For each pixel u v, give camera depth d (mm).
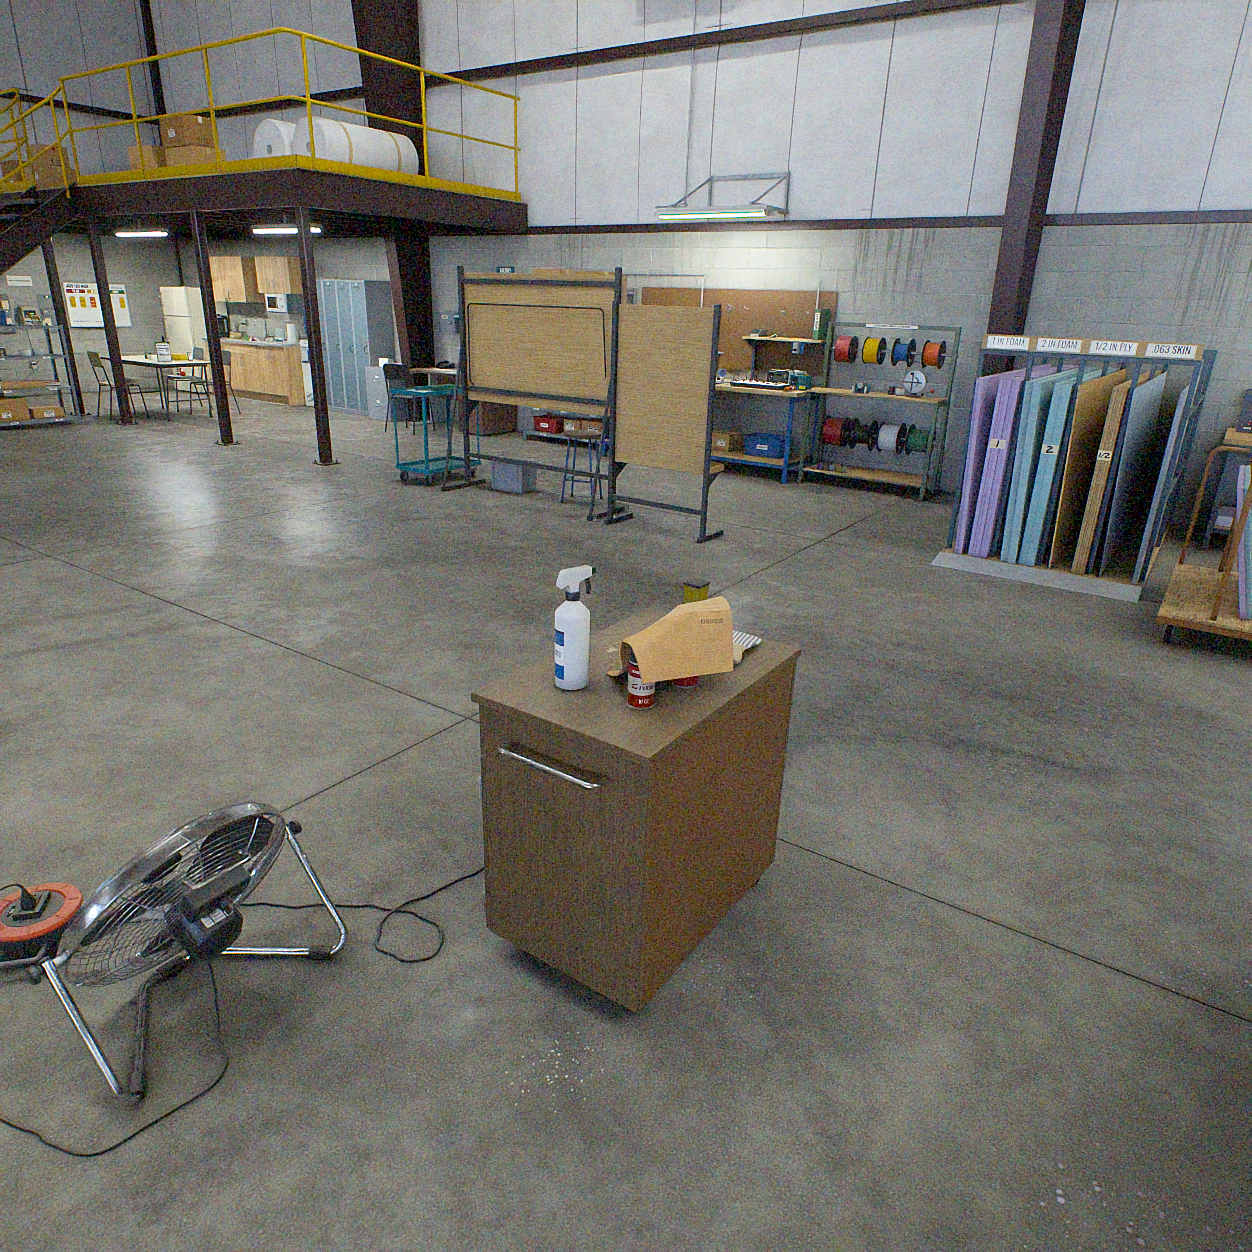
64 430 10489
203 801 3035
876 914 2579
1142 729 3785
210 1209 1695
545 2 9713
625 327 6400
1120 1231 1709
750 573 5794
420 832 2900
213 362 9558
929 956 2418
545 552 6120
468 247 11139
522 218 10415
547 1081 1995
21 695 3767
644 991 2087
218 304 14215
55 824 2880
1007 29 7373
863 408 8818
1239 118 6673
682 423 6355
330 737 3497
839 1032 2155
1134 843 2966
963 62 7610
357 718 3659
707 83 8956
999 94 7527
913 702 3974
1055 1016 2226
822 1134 1889
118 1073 1980
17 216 9989
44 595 4972
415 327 11756
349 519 6834
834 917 2560
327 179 8209
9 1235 1638
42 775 3163
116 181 9664
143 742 3413
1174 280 7068
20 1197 1706
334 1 11456
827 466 8878
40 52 12715
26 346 13294
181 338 14122
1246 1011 2262
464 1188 1750
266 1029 2111
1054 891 2707
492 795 2162
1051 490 5857
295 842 2335
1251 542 4984
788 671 2387
